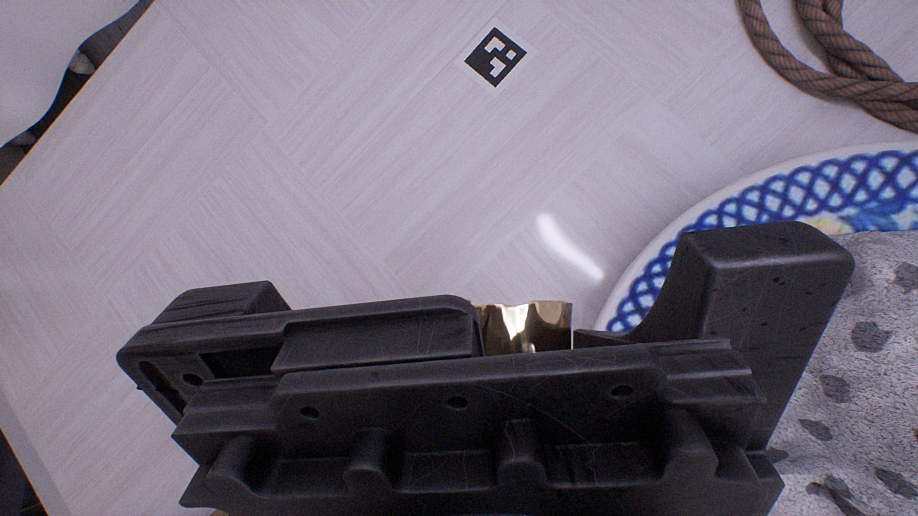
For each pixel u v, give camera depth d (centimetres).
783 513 17.9
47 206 44.1
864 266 16.6
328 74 37.7
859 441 16.8
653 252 24.6
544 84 33.2
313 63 38.1
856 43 26.5
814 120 28.8
